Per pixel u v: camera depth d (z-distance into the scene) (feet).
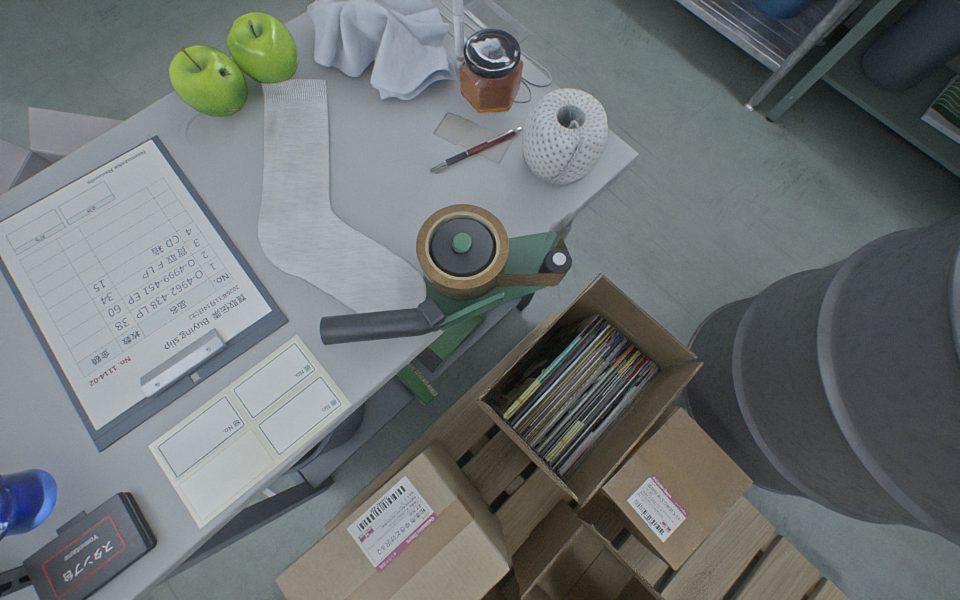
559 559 3.445
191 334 1.499
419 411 4.118
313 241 1.617
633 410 2.712
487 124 1.811
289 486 3.890
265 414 1.436
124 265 1.566
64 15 5.414
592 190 1.732
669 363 2.808
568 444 2.738
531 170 1.702
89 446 1.395
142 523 1.312
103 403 1.423
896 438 2.171
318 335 1.524
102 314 1.511
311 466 3.465
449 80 1.874
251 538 3.758
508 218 1.684
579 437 2.761
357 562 2.452
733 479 3.011
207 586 3.643
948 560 3.871
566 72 5.383
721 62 5.505
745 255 4.708
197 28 5.416
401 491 2.564
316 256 1.602
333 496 3.877
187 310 1.524
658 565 3.485
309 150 1.737
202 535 1.329
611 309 2.875
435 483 2.589
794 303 3.033
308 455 3.163
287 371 1.479
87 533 1.276
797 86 4.719
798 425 2.812
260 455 1.398
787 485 3.396
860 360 2.317
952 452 1.932
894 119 4.671
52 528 1.323
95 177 1.669
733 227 4.806
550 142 1.485
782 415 2.935
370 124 1.794
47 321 1.498
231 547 3.734
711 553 3.522
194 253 1.588
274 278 1.582
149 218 1.624
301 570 2.432
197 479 1.372
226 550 3.726
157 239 1.600
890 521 2.830
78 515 1.294
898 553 3.876
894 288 2.239
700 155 5.076
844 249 4.766
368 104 1.823
